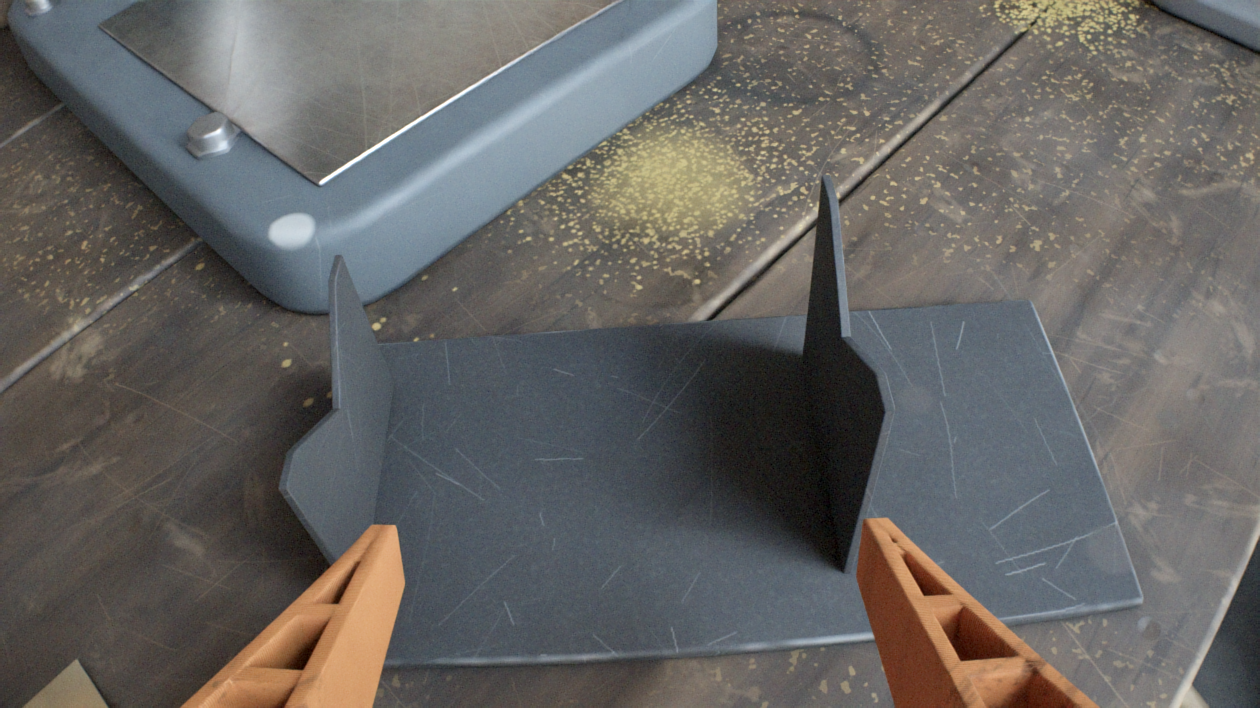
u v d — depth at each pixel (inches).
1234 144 11.14
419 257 10.04
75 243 11.25
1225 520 7.58
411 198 9.52
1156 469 8.01
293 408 9.18
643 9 11.46
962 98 11.96
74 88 11.91
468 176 9.99
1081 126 11.47
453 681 7.20
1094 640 7.00
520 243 10.57
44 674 7.27
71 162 12.56
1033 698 3.88
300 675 3.91
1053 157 11.06
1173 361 8.82
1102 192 10.58
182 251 10.98
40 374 9.74
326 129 10.06
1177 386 8.61
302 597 4.57
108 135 11.73
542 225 10.75
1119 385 8.68
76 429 9.16
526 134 10.36
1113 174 10.80
